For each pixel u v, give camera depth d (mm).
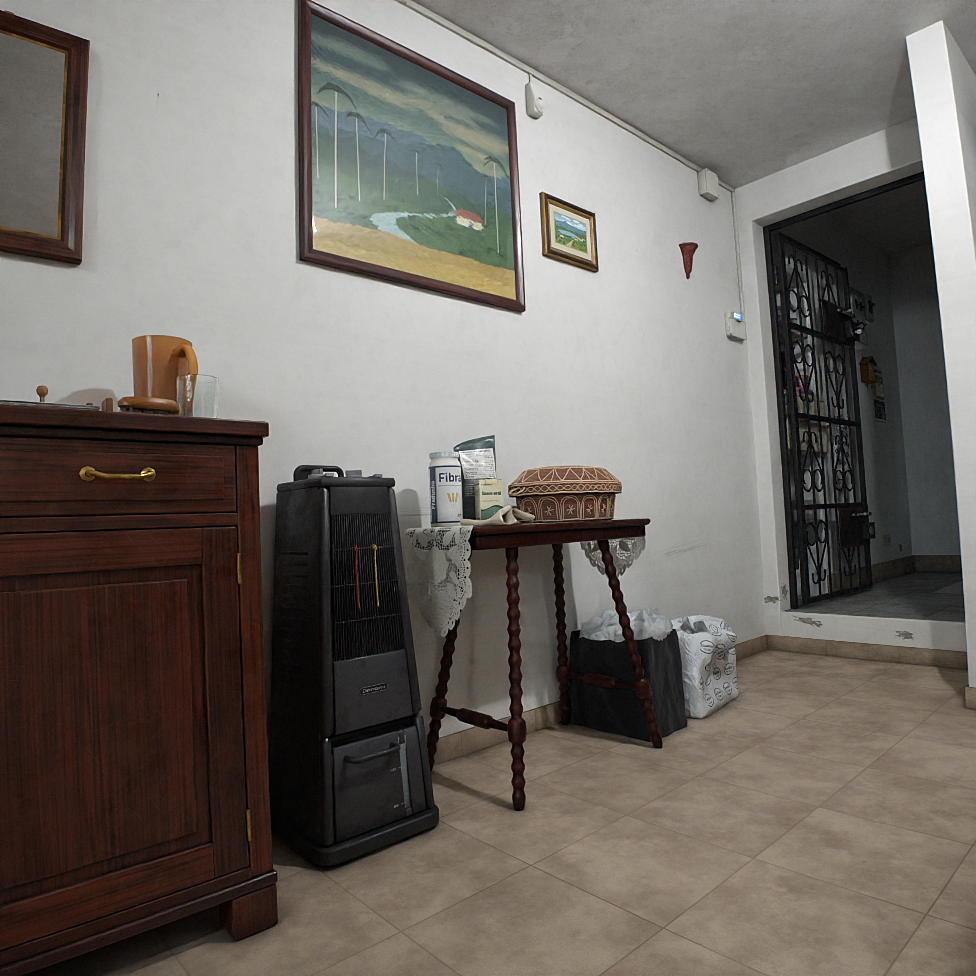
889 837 1298
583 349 2430
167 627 1034
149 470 1023
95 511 977
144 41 1473
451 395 2005
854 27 2167
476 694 1984
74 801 928
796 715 2134
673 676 2078
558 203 2369
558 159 2419
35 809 895
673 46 2259
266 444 1611
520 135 2293
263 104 1663
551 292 2337
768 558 3190
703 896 1141
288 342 1667
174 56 1518
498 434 2120
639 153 2776
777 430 3261
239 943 1056
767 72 2407
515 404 2180
